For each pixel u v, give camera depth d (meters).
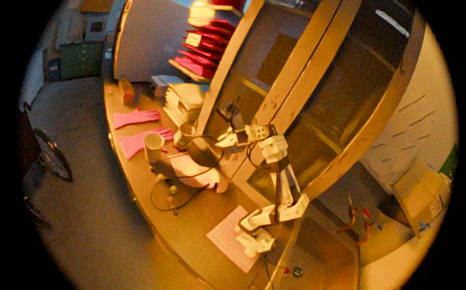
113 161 1.029
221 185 0.480
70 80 1.236
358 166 0.506
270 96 0.358
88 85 1.515
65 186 0.480
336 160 0.291
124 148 0.373
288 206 0.223
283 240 0.382
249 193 0.488
